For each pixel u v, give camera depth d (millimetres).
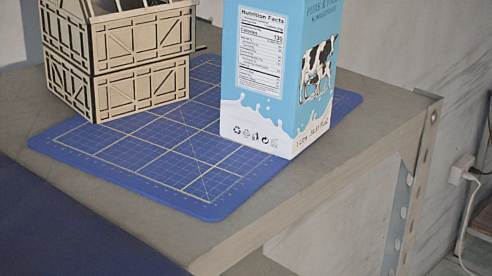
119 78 650
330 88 634
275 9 550
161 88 684
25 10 811
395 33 1611
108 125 650
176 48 678
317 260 1715
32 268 453
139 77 661
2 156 579
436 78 1915
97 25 606
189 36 682
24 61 835
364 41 1504
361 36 1486
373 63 1576
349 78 791
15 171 557
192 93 726
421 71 1813
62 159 590
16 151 604
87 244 475
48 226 493
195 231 507
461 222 2551
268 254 1501
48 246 473
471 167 2341
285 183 575
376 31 1532
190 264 475
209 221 519
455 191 2435
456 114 2154
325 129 654
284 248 1551
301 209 577
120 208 530
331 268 1802
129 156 599
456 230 2625
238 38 583
